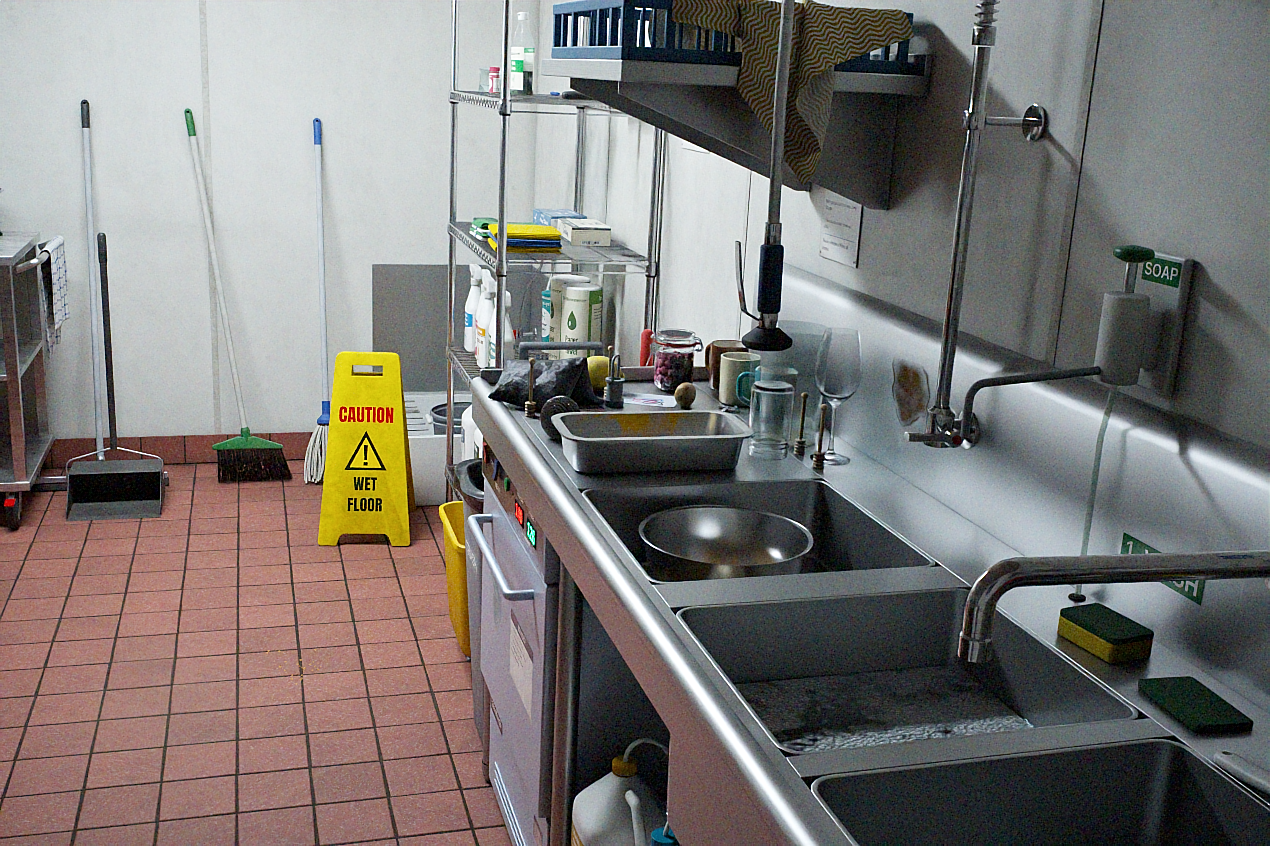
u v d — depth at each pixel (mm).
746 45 2047
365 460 4272
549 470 2082
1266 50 1447
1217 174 1525
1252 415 1482
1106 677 1470
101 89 4608
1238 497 1438
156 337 4882
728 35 2276
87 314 4794
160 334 4884
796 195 2692
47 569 3961
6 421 4814
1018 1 1905
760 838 1194
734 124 2201
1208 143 1538
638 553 2089
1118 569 1021
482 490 3068
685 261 3385
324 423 4859
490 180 5073
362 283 5041
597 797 2096
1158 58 1618
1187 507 1517
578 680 2158
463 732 3119
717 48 2080
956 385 2006
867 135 2273
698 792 1524
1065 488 1744
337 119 4856
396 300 5094
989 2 1787
